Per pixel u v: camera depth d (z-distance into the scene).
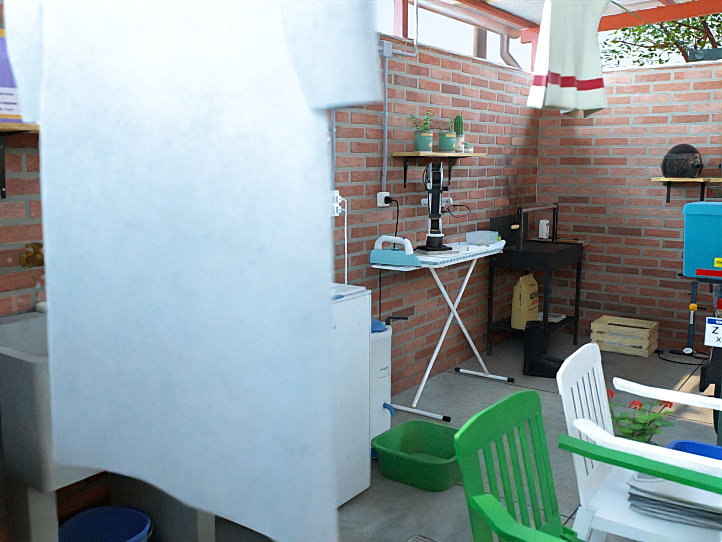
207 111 0.642
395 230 3.962
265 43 0.606
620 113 5.138
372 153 3.716
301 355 0.621
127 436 0.784
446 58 4.252
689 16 4.842
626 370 4.618
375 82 0.576
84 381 0.806
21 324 2.122
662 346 5.175
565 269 5.530
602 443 1.820
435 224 3.828
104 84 0.721
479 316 4.948
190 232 0.670
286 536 0.651
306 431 0.629
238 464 0.694
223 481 0.705
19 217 2.199
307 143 0.594
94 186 0.747
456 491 2.930
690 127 4.880
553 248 4.952
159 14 0.659
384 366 3.175
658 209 5.070
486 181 4.843
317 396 0.622
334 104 0.576
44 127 0.789
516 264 4.756
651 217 5.107
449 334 4.603
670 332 5.129
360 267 3.722
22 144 2.184
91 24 0.718
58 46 0.753
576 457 1.943
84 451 0.827
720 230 3.043
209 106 0.640
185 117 0.654
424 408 3.910
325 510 0.637
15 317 2.172
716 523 1.816
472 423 1.541
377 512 2.755
